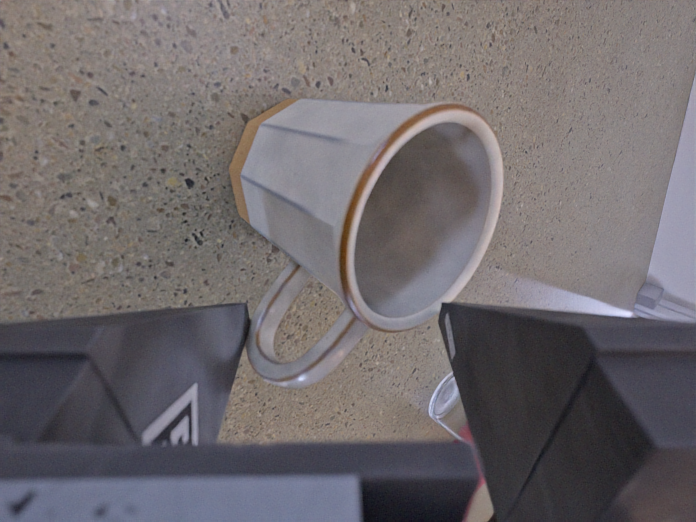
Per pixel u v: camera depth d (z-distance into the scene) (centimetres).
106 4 13.1
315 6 17.5
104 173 14.8
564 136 37.1
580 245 51.3
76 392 5.5
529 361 7.9
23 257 14.2
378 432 35.7
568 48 31.8
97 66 13.5
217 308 11.5
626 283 75.8
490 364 10.0
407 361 34.2
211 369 11.0
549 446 7.2
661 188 65.9
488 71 26.6
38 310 15.1
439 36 22.7
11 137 12.8
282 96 18.1
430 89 23.8
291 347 24.5
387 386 33.7
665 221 73.1
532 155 34.6
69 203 14.4
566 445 6.7
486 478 10.4
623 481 5.3
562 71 32.6
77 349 5.8
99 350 6.0
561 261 49.1
